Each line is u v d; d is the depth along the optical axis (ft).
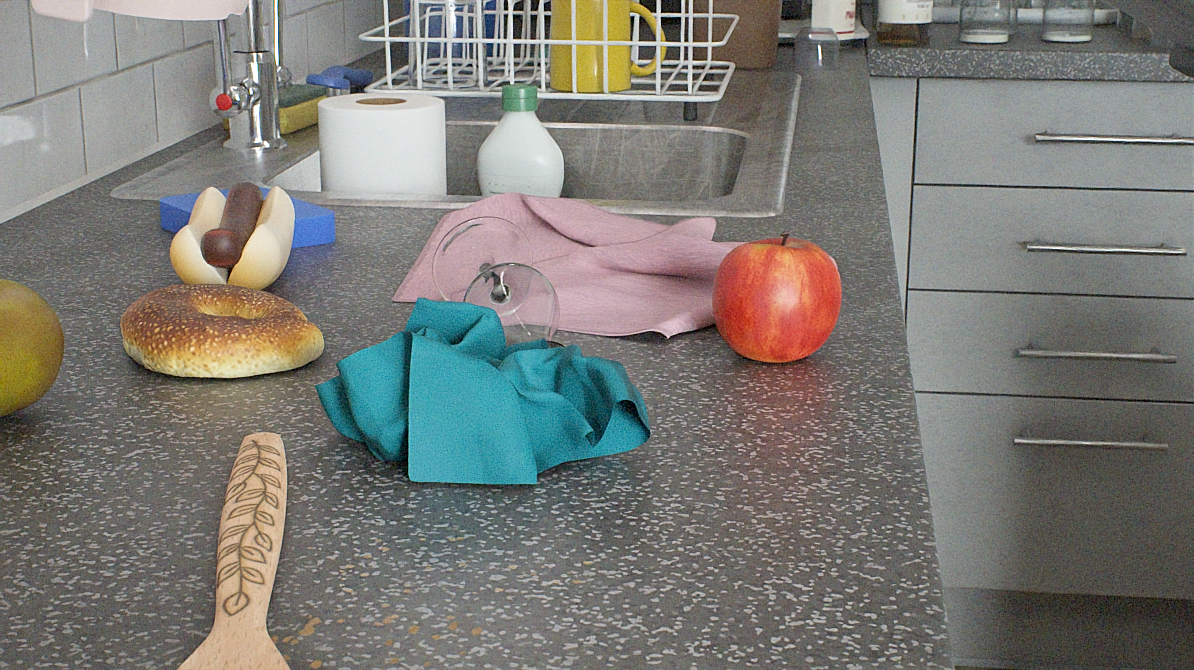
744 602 1.998
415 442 2.347
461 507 2.281
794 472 2.409
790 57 7.007
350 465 2.433
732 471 2.413
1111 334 7.666
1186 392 7.692
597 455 2.464
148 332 2.819
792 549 2.148
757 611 1.975
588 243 3.697
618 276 3.369
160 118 4.921
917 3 7.336
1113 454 7.811
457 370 2.345
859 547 2.154
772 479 2.383
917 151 7.560
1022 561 8.003
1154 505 7.850
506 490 2.340
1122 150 7.446
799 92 6.028
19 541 2.167
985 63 7.301
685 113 5.461
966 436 7.877
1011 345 7.737
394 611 1.973
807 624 1.943
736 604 1.993
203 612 1.969
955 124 7.508
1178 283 7.567
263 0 5.778
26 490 2.337
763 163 4.666
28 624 1.938
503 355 2.641
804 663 1.851
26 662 1.849
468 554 2.131
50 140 4.226
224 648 1.815
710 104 5.812
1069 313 7.665
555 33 5.528
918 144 7.552
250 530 2.084
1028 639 8.330
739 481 2.375
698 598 2.008
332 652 1.873
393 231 3.884
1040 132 7.470
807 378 2.830
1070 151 7.475
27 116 4.099
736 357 2.944
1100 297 7.630
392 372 2.391
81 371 2.859
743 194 4.257
